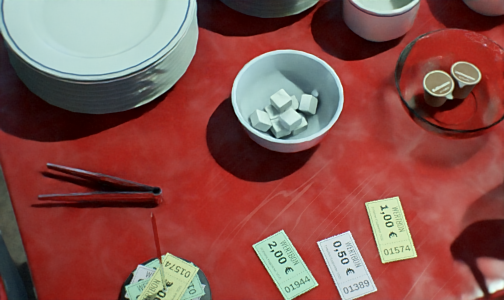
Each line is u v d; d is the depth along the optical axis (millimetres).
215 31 1119
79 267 975
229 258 981
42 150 1040
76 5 1055
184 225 999
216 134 1052
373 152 1043
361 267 976
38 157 1036
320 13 1133
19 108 1065
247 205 1011
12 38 1014
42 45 1015
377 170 1032
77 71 996
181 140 1048
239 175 1028
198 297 939
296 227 999
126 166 1032
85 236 992
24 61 1008
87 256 981
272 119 1044
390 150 1044
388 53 1106
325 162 1036
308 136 1037
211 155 1039
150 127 1055
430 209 1010
